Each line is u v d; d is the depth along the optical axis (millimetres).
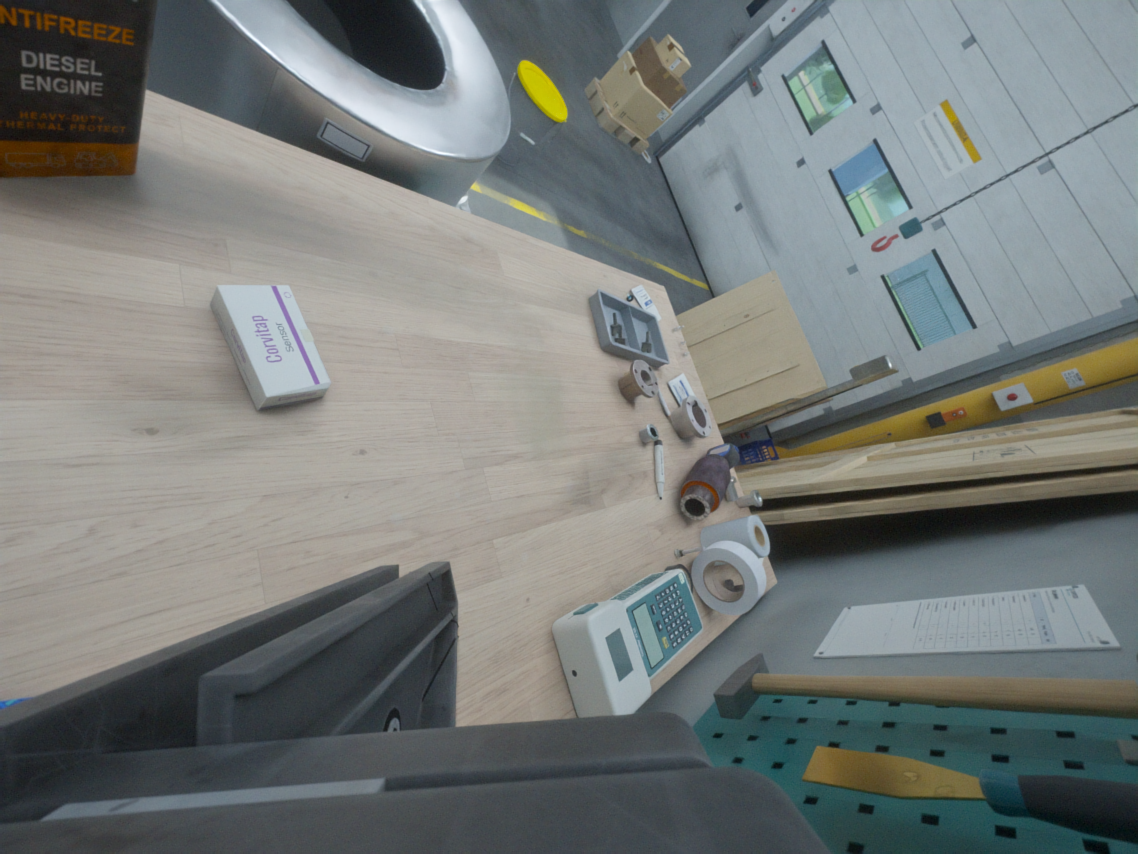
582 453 726
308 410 454
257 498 397
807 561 1260
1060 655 482
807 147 3670
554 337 786
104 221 393
